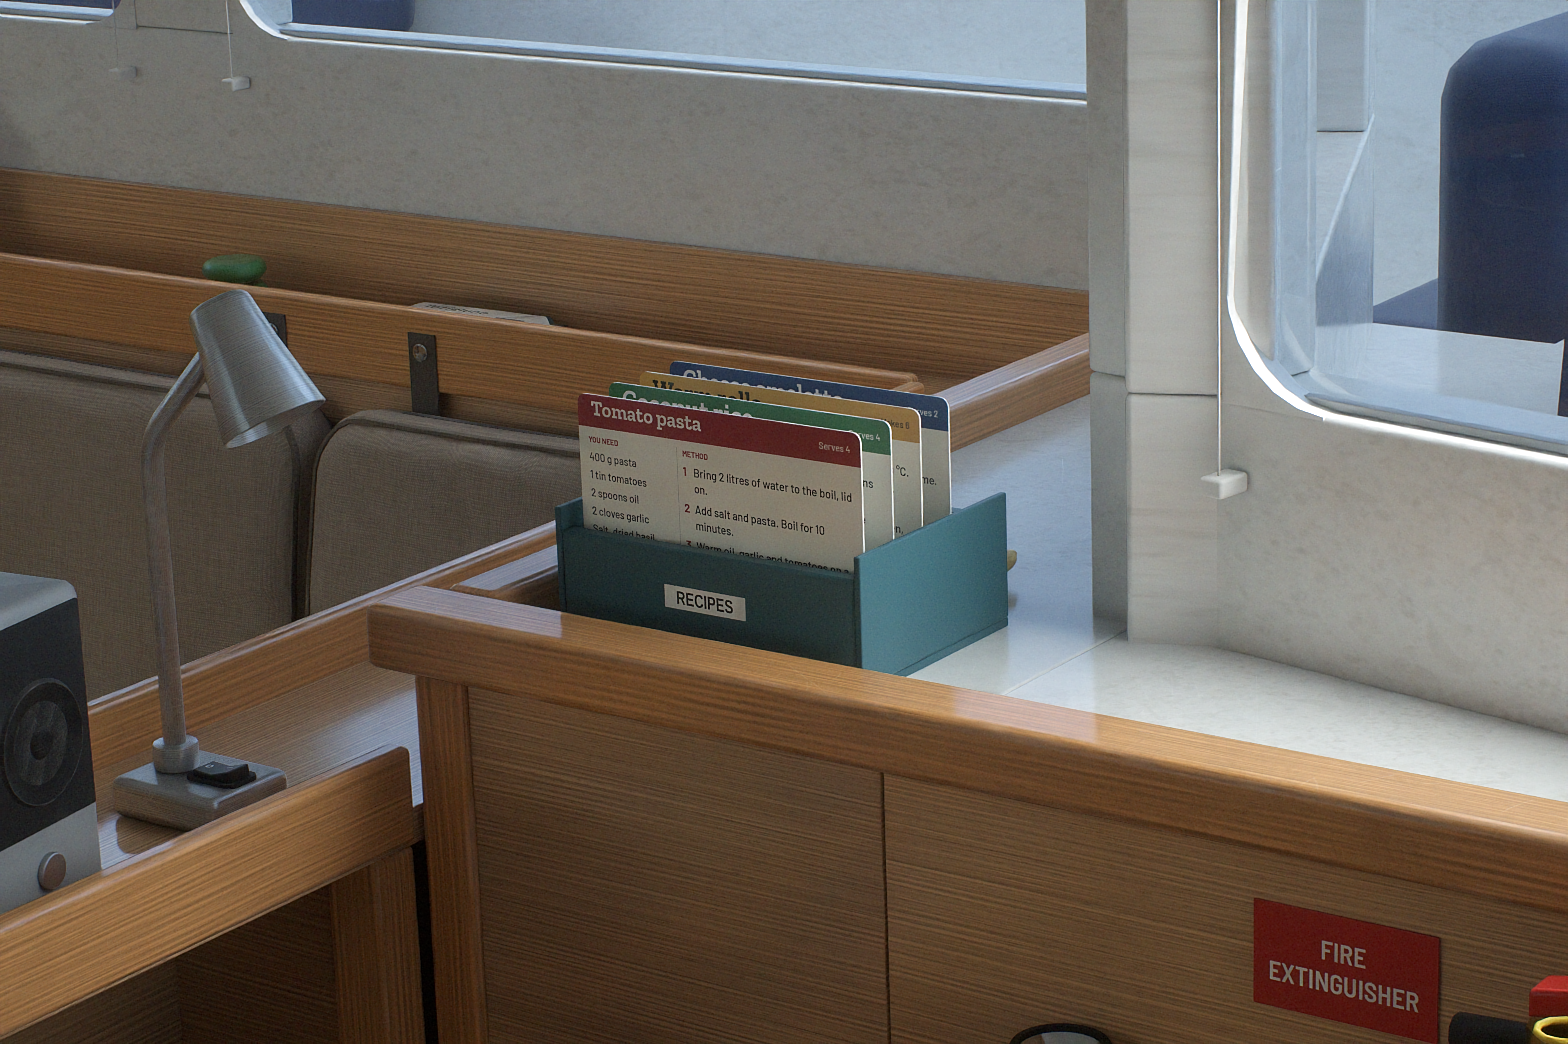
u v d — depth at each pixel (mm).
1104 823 1667
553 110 2950
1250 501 1823
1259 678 1808
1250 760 1617
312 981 1979
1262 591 1830
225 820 1809
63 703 1775
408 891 1923
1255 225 1796
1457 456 1726
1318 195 2303
